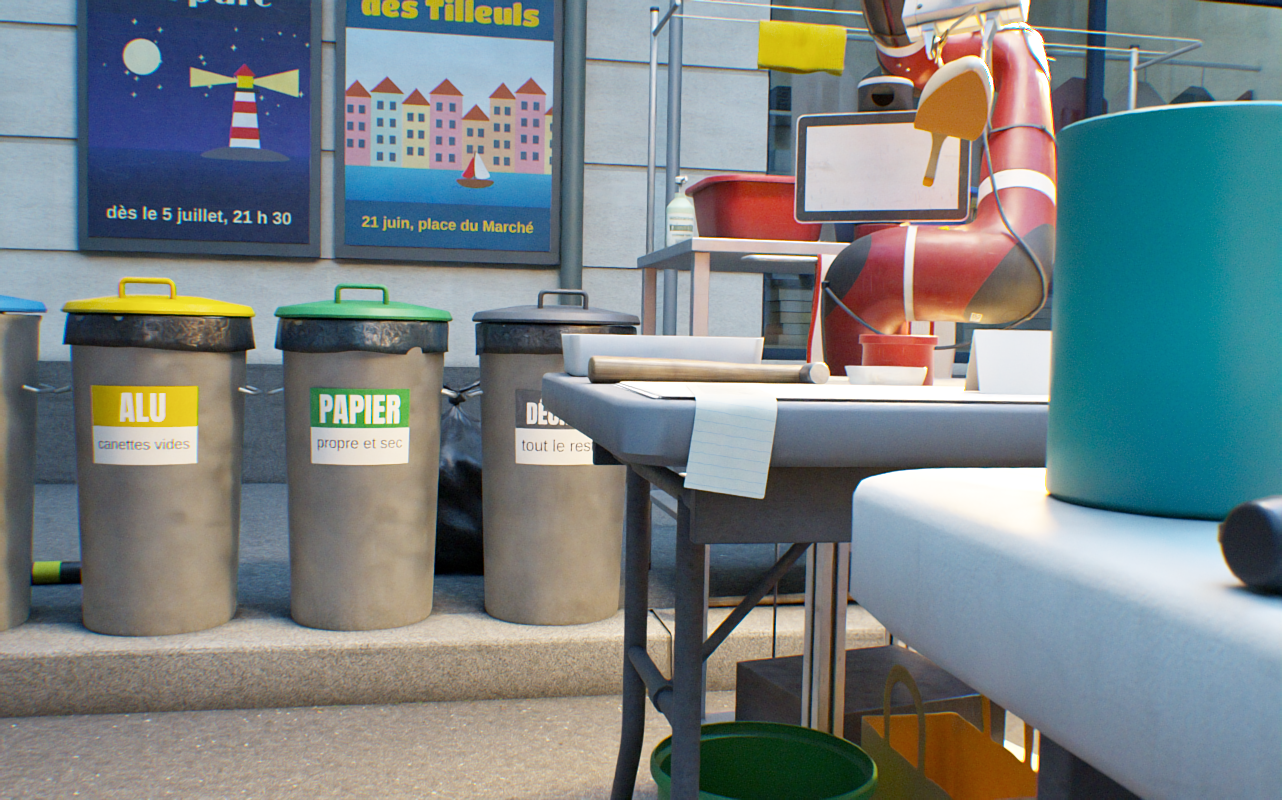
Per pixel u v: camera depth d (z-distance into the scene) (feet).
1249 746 0.580
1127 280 0.921
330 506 7.824
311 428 7.812
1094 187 0.947
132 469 7.539
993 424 2.619
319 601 7.912
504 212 15.821
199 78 15.003
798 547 3.465
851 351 5.386
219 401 7.814
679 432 2.486
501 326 8.060
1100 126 0.940
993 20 4.080
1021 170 5.166
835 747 4.344
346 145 15.389
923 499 1.005
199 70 14.998
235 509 8.091
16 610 7.838
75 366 7.649
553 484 8.057
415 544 8.083
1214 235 0.883
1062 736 0.768
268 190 15.241
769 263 9.168
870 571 1.083
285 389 8.034
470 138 15.680
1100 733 0.709
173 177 15.017
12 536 7.746
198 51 14.982
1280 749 0.558
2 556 7.679
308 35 15.219
